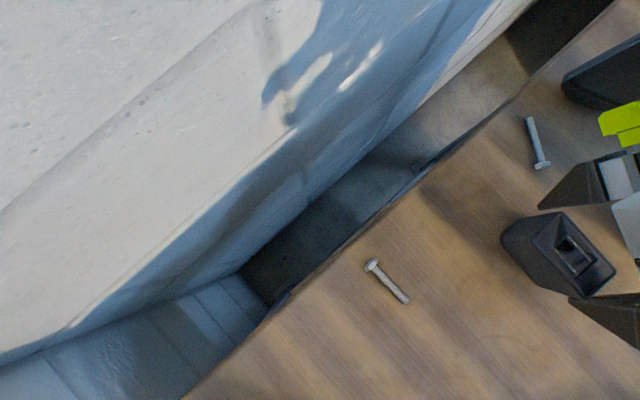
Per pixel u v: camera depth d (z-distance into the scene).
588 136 0.373
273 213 0.761
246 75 0.222
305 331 0.356
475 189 0.368
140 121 0.182
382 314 0.358
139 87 0.162
